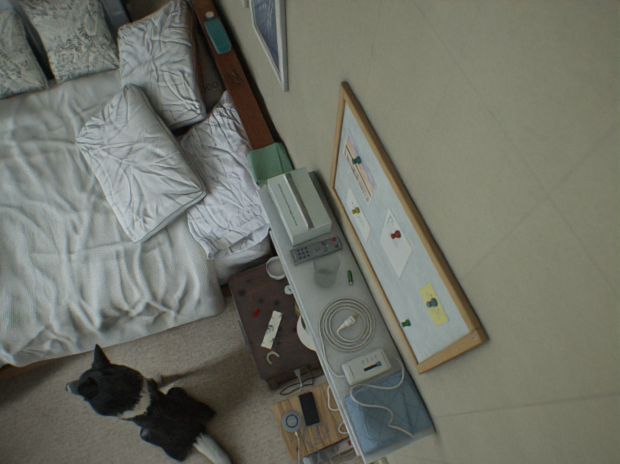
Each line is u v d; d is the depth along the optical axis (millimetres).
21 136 2381
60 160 2354
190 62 2256
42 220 2207
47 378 2575
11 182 2254
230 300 2789
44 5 2434
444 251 766
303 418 2255
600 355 488
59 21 2457
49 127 2435
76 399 2533
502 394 741
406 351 1184
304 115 1365
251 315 2130
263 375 2020
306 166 1584
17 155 2324
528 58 442
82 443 2443
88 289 2062
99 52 2565
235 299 2160
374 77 797
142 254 2133
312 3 969
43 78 2545
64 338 2079
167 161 2083
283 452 2449
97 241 2169
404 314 1063
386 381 1203
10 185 2251
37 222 2198
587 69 384
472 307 737
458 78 562
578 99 403
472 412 891
